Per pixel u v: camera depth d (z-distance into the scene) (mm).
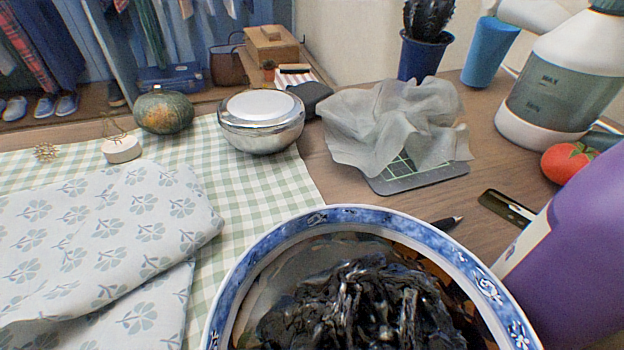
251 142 330
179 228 248
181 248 239
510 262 167
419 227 195
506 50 459
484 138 403
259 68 1544
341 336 142
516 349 152
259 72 1531
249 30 1660
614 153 126
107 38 1714
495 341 162
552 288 144
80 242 238
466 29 682
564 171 313
